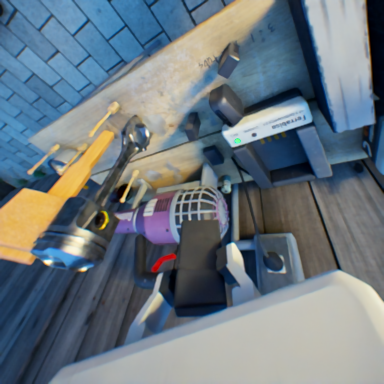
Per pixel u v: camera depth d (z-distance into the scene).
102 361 0.106
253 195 0.571
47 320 0.622
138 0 0.855
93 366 0.106
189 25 0.896
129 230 0.531
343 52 0.231
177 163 0.569
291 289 0.088
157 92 0.406
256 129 0.357
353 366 0.061
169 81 0.384
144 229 0.466
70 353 0.520
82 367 0.109
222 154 0.513
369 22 0.265
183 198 0.449
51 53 1.096
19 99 1.385
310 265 0.387
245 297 0.102
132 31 0.950
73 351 0.520
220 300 0.122
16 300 0.808
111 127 0.502
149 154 0.560
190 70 0.362
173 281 0.146
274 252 0.376
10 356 0.596
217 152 0.487
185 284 0.130
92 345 0.504
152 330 0.126
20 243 0.285
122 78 0.396
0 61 1.182
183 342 0.092
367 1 0.253
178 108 0.427
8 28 1.033
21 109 1.454
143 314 0.127
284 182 0.443
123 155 0.386
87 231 0.251
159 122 0.464
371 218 0.390
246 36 0.308
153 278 0.393
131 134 0.417
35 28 1.009
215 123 0.442
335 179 0.481
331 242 0.396
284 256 0.382
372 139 0.364
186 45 0.331
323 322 0.073
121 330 0.492
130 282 0.579
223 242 0.517
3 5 0.952
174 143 0.510
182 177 0.617
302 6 0.210
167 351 0.092
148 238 0.466
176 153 0.537
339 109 0.285
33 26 1.004
